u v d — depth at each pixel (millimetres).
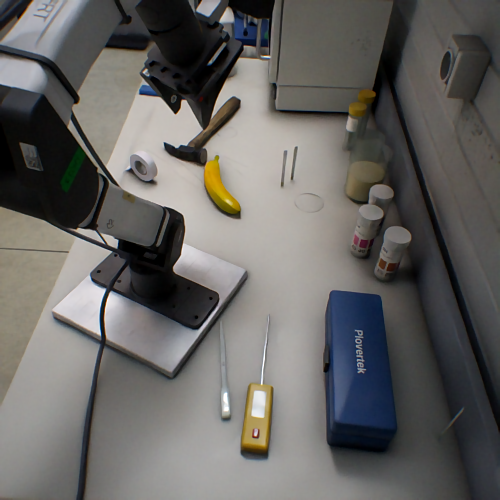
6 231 2129
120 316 723
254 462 600
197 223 894
